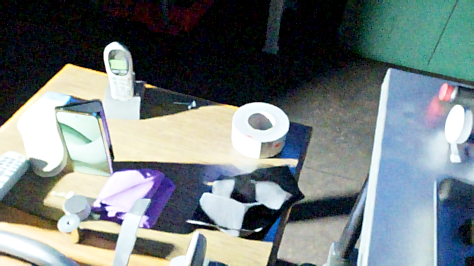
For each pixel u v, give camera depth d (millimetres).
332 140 1744
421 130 633
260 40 2245
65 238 688
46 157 790
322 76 2045
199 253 520
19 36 2189
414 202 540
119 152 819
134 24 2310
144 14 2125
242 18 2395
